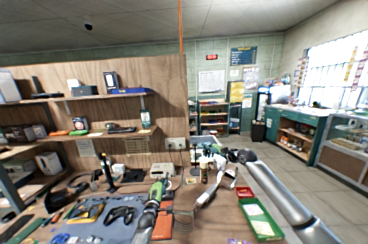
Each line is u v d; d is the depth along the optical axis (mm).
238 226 620
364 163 1465
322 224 322
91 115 1001
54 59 3262
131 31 2558
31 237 632
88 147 1083
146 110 933
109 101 965
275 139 2741
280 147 2686
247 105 3551
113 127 915
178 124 1014
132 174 1003
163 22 2295
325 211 1361
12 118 1017
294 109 2320
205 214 688
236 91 3192
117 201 804
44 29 2266
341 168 1685
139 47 3152
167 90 935
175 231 616
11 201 753
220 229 612
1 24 2031
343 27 1943
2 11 1734
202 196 734
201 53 3176
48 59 3264
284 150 2583
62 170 1100
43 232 652
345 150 1626
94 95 811
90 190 914
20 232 651
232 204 736
